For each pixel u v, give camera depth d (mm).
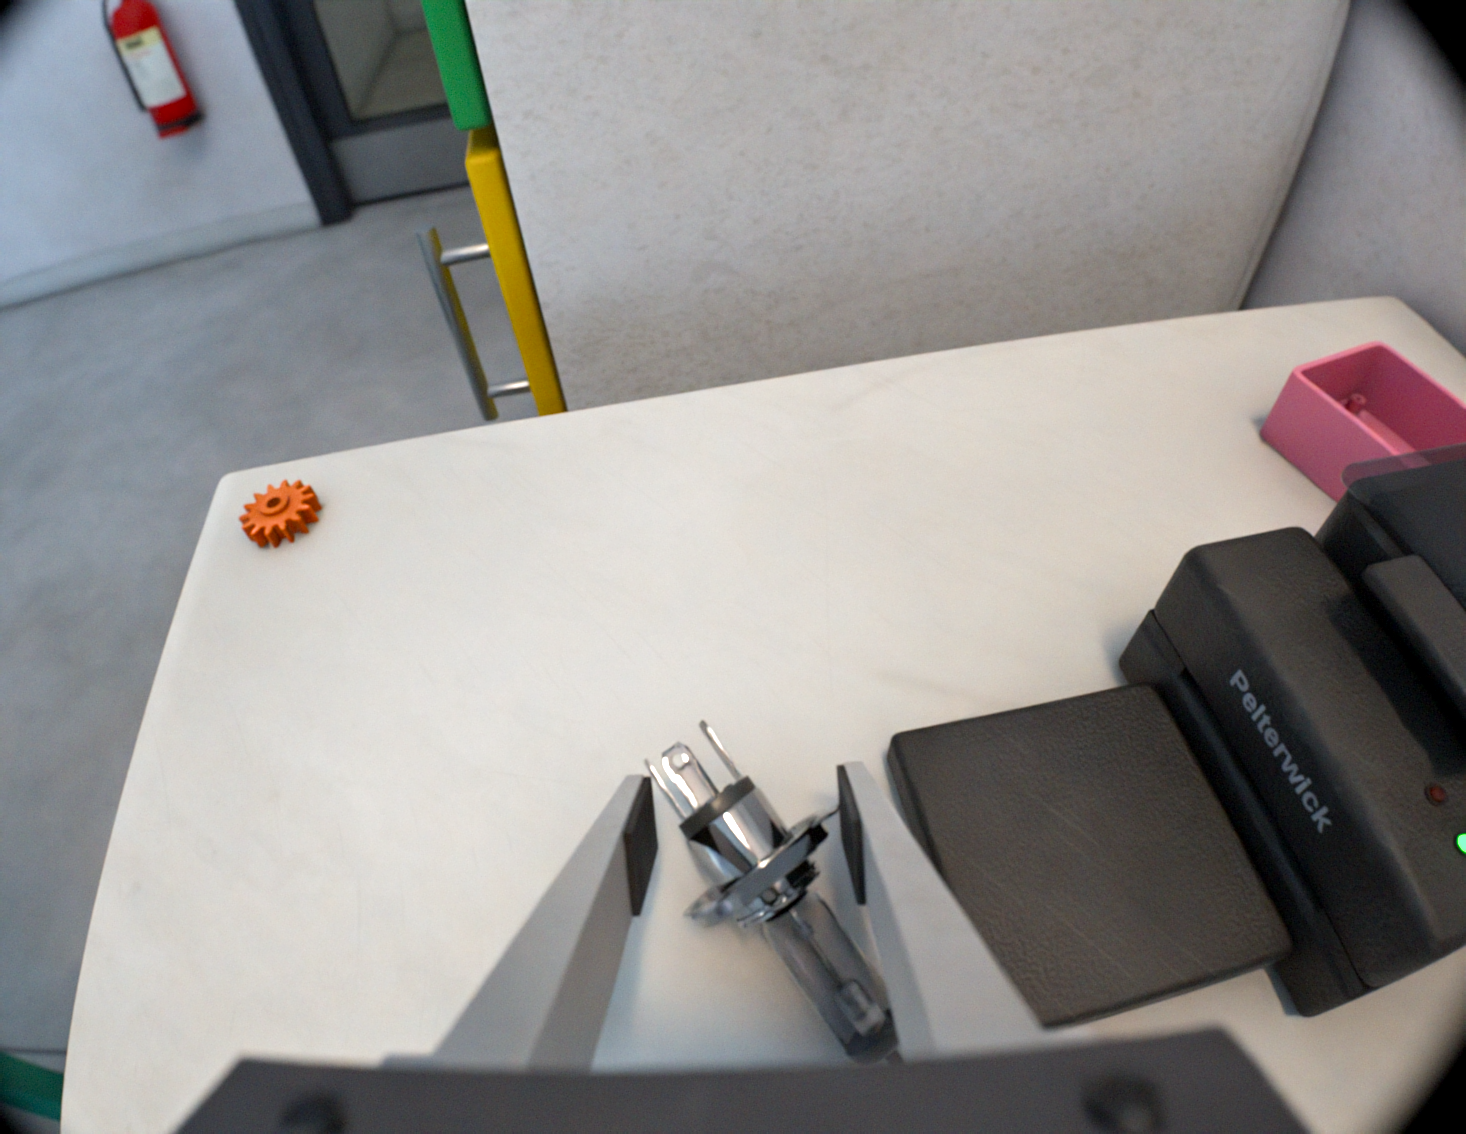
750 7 319
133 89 2008
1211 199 424
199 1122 62
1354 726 157
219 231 2484
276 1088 67
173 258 2516
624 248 396
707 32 325
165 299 2342
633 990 193
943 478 301
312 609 282
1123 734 206
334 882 215
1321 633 173
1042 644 249
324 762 241
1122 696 213
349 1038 188
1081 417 318
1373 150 365
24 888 1119
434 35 314
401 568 292
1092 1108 57
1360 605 177
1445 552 216
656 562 284
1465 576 231
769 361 465
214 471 1751
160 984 198
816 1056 180
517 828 223
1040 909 179
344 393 1902
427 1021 190
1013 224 420
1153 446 304
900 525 287
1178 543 272
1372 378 298
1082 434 311
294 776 238
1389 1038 164
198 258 2511
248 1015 192
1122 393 326
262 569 297
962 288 448
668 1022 187
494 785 232
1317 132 400
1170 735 204
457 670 260
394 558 295
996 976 101
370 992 195
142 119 2168
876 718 237
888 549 280
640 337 438
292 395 1918
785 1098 63
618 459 322
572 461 323
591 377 452
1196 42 352
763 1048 182
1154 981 166
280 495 308
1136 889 180
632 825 165
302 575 293
